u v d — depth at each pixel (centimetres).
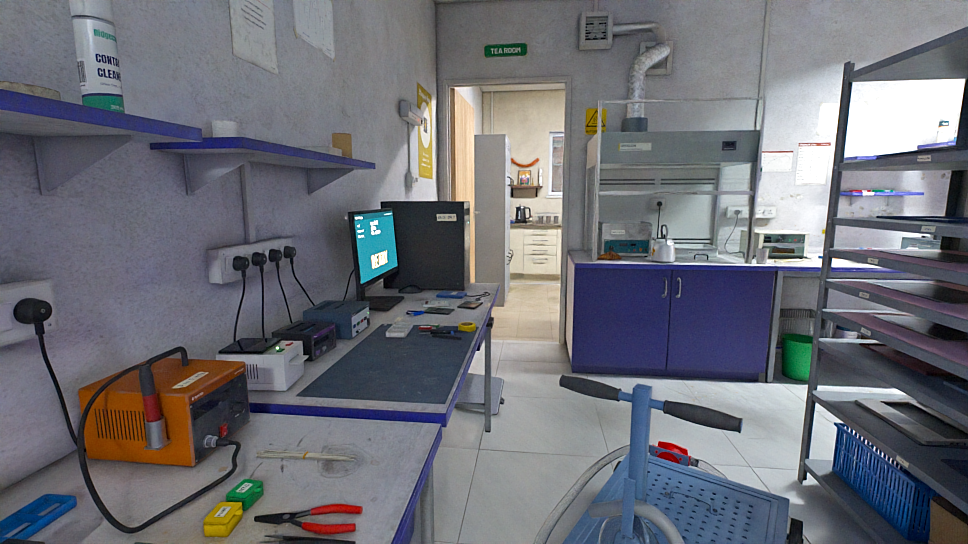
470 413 254.9
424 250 207.2
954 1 305.0
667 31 328.7
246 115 123.7
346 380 107.6
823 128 325.8
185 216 102.7
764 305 285.6
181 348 81.8
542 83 346.3
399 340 137.2
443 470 202.1
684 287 289.9
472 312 170.4
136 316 90.5
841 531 165.0
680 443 223.6
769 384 292.9
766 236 307.2
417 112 274.9
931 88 314.1
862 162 159.3
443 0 340.1
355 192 198.9
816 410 257.4
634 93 305.2
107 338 84.5
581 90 341.8
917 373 148.0
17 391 69.9
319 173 157.1
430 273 208.5
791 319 315.2
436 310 170.6
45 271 73.6
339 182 182.6
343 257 187.6
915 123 318.4
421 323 156.0
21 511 61.9
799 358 295.2
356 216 159.1
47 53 73.3
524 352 353.4
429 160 333.9
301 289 154.3
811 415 190.0
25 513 62.3
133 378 77.4
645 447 92.4
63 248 76.3
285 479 70.4
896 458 142.2
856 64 317.4
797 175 332.5
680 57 330.3
